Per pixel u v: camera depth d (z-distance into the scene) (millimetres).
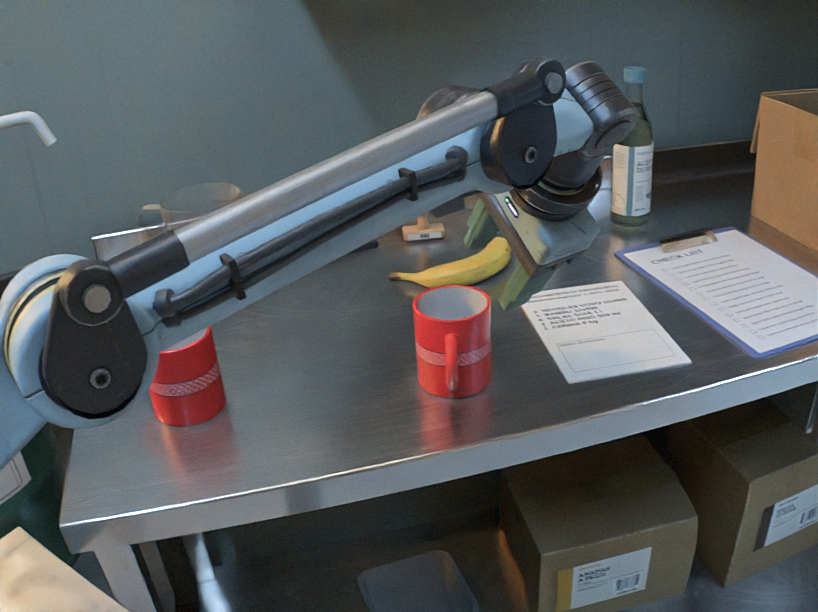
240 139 1187
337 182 343
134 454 779
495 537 1537
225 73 1136
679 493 1318
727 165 1396
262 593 1439
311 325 994
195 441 794
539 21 1221
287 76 1162
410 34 1181
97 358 318
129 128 1133
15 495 900
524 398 825
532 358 892
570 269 1084
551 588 1268
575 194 559
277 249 369
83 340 311
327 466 748
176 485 733
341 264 1148
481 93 383
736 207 1250
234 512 726
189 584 1554
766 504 1272
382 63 1191
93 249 1200
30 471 924
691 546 1295
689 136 1387
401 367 895
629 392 819
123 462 767
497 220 619
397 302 1033
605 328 935
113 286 299
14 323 325
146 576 789
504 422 791
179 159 1175
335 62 1172
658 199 1297
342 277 1109
